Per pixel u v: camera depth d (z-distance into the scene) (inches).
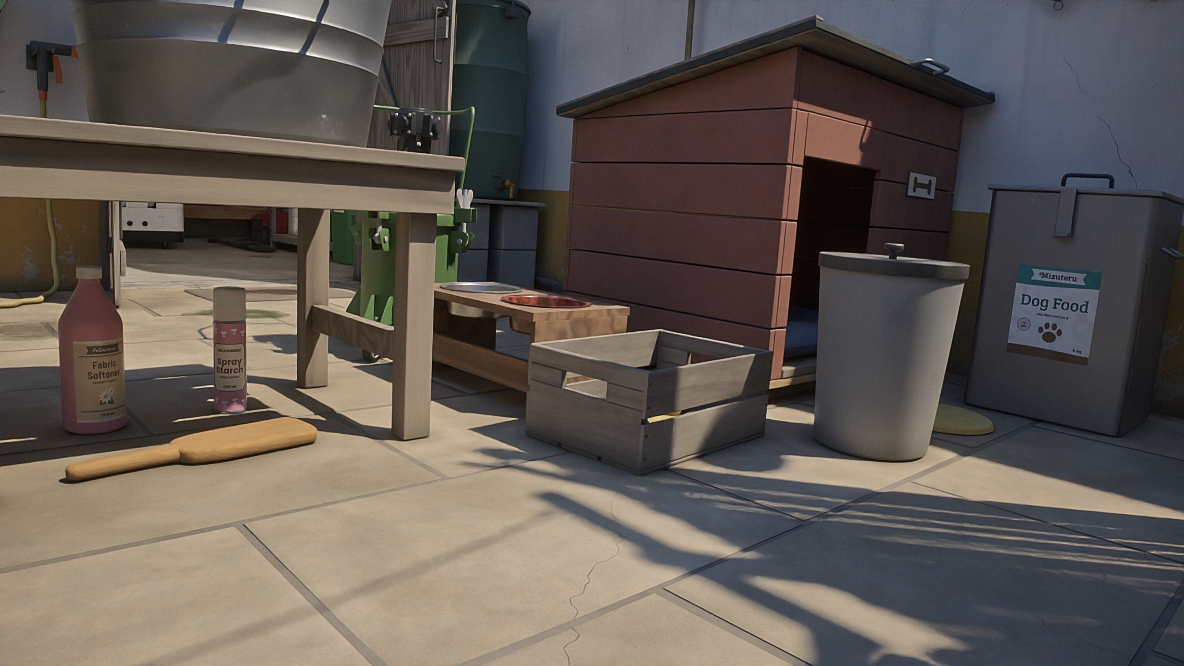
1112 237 61.12
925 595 33.14
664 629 29.32
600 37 125.08
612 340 57.73
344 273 149.25
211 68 39.37
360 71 45.39
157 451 41.96
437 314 70.50
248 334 81.96
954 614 31.56
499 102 124.56
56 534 33.07
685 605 31.47
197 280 124.33
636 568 34.30
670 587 32.70
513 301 63.38
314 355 61.20
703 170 67.01
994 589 33.99
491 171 126.45
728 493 44.69
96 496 37.49
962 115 81.72
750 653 27.98
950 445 57.26
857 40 60.47
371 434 51.19
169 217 176.31
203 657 25.24
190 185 37.78
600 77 125.67
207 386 59.92
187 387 59.19
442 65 118.69
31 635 25.41
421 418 50.43
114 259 91.17
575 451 49.78
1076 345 63.62
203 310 95.42
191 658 25.12
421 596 30.59
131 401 54.26
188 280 123.60
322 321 59.03
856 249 91.55
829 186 93.66
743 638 29.20
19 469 40.00
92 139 33.94
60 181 33.92
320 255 60.21
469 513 39.07
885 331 50.22
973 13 82.53
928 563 36.41
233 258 165.71
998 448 57.07
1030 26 78.38
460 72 122.37
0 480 38.32
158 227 175.24
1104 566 36.91
